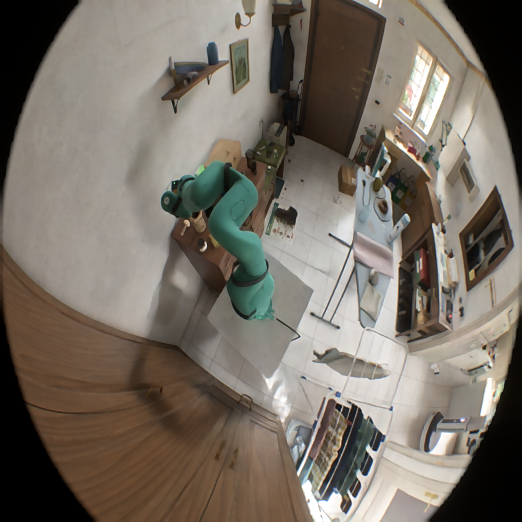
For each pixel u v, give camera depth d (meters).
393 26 0.717
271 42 1.350
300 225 2.103
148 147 0.679
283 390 1.436
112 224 0.595
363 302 0.845
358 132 2.207
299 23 1.399
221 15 0.642
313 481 0.511
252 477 0.386
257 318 0.878
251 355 0.817
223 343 1.607
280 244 2.007
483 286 0.406
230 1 0.612
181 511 0.136
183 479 0.241
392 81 1.302
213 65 0.753
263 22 1.044
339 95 1.951
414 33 0.547
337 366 1.158
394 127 1.746
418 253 1.475
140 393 0.450
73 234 0.372
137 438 0.254
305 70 1.918
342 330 1.631
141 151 0.645
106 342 0.505
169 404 0.546
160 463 0.238
